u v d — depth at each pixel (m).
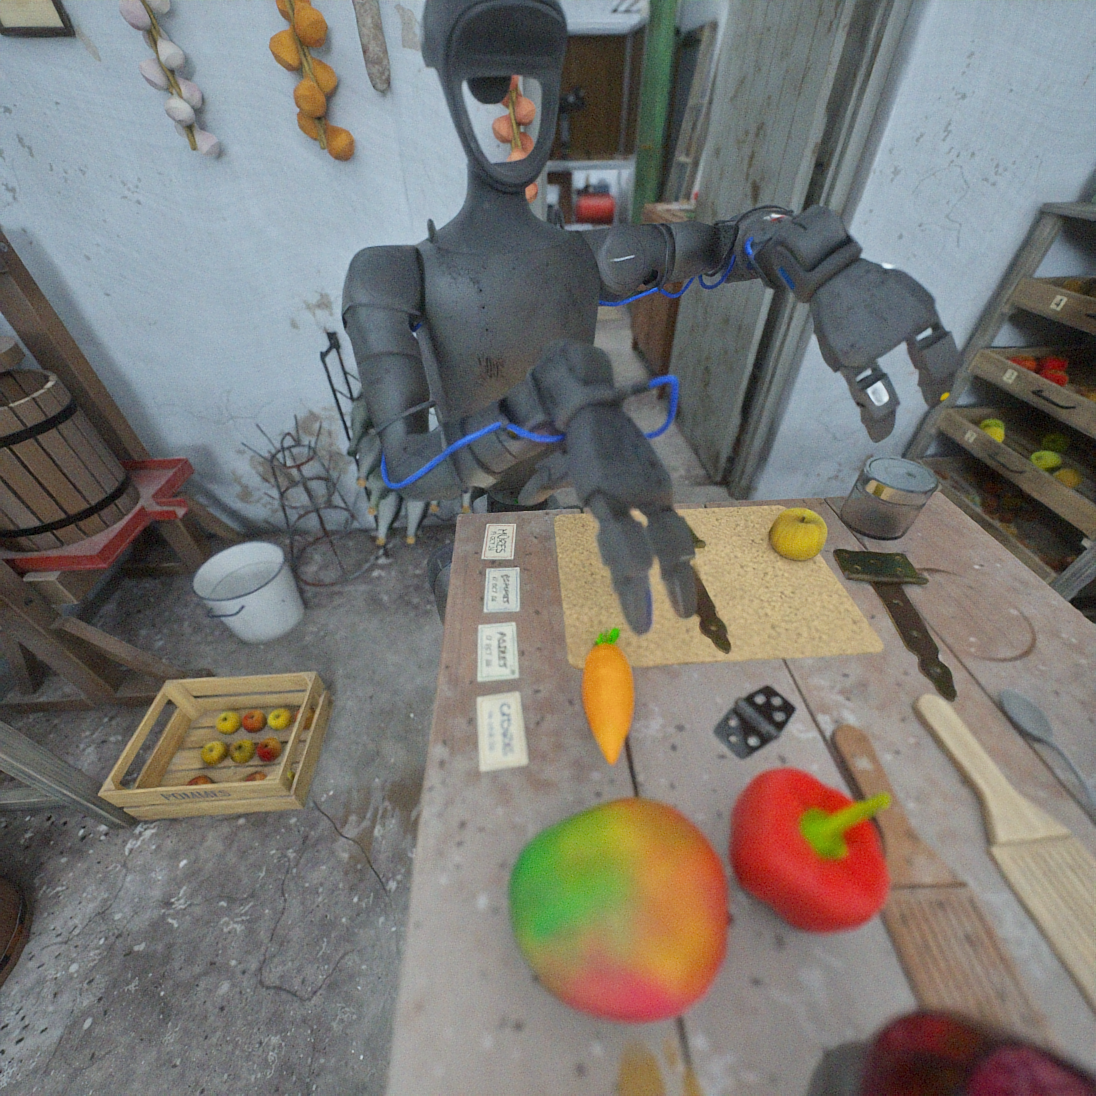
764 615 0.472
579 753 0.374
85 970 0.923
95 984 0.908
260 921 0.976
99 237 1.222
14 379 1.145
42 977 0.916
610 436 0.346
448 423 0.456
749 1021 0.262
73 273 1.271
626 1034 0.259
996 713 0.395
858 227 1.316
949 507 0.602
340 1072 0.820
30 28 0.967
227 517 1.837
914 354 0.434
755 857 0.271
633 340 3.294
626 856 0.248
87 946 0.950
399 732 1.275
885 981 0.274
